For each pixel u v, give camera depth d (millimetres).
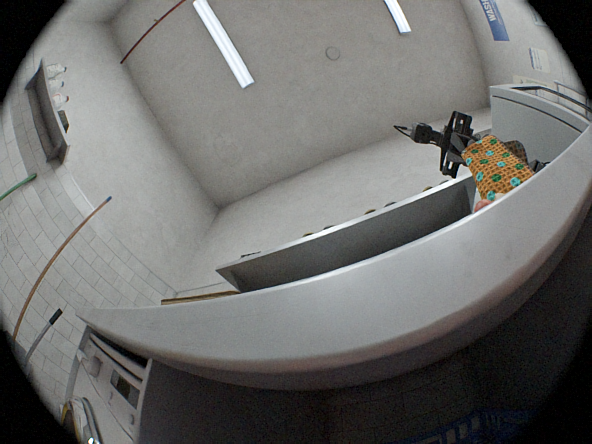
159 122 1546
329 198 1322
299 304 57
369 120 1630
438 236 51
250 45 1188
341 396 403
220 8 893
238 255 1284
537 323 74
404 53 1159
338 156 1848
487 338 217
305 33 1131
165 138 1632
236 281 820
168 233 1397
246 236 1436
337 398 402
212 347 55
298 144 1801
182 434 80
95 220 756
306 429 258
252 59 1276
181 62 1195
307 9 968
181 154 1802
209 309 72
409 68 1250
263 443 151
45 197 377
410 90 1393
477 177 183
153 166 1407
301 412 287
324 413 370
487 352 203
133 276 936
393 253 56
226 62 1270
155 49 1029
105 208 856
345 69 1338
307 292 60
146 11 666
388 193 1069
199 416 118
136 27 762
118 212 963
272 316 58
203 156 1838
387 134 1706
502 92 281
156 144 1488
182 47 1094
